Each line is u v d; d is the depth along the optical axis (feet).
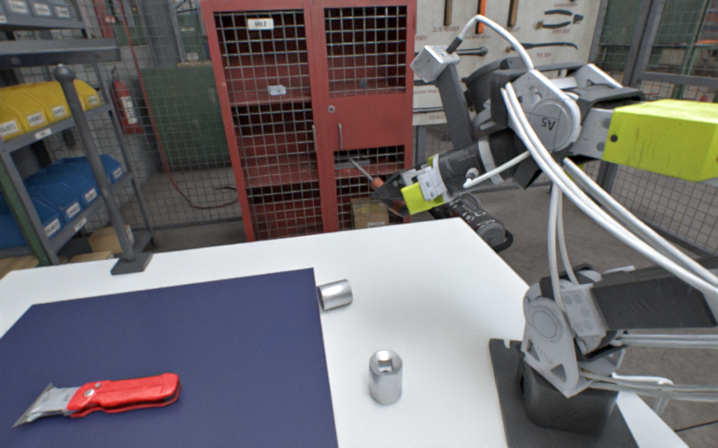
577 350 1.156
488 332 1.783
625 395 1.452
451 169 1.372
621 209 0.897
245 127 7.165
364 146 6.109
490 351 1.654
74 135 7.658
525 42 7.471
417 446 1.305
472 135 1.367
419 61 1.215
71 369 1.669
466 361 1.632
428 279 2.185
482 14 6.953
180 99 11.346
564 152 1.015
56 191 5.241
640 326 0.962
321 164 6.104
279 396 1.499
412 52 5.618
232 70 6.703
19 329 1.922
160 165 12.934
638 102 1.015
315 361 1.654
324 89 5.611
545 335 1.222
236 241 7.822
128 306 2.056
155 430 1.389
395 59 6.502
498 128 1.352
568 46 7.669
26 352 1.774
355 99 5.759
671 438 1.295
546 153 0.964
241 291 2.137
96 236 6.625
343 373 1.601
